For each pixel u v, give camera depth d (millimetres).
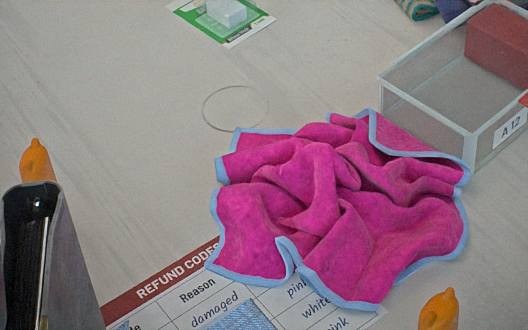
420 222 811
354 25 1040
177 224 836
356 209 814
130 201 859
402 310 757
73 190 872
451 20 1009
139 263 805
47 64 1013
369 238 794
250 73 987
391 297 767
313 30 1037
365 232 790
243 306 762
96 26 1060
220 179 854
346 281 767
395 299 765
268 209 821
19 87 987
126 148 911
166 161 895
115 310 768
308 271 755
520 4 1020
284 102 950
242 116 938
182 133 923
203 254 807
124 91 974
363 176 835
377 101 945
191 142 913
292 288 777
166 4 1086
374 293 752
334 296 756
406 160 831
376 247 799
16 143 923
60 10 1087
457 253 788
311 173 824
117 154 905
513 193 845
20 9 1092
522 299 760
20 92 980
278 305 765
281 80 976
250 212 796
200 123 933
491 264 787
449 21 1011
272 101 952
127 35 1045
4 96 977
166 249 815
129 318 761
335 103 946
